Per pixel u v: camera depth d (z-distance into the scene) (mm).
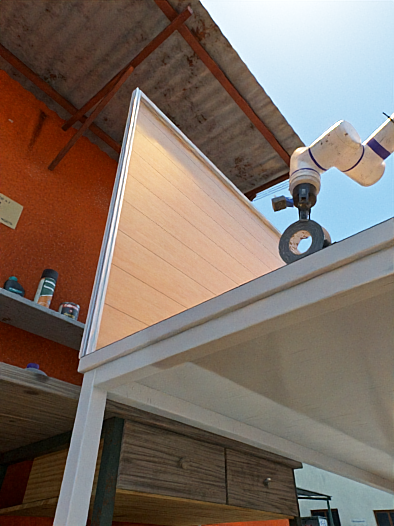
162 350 626
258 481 1363
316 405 910
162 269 1094
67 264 1938
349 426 1045
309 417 985
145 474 1016
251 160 2490
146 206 1159
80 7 1842
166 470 1073
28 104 2197
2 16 1917
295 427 1058
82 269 2000
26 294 1697
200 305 602
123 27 1879
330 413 957
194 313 603
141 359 651
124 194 1098
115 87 1953
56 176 2131
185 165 1478
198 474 1159
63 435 1138
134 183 1159
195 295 1172
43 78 2171
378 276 441
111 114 2308
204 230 1386
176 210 1288
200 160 1606
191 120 2285
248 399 878
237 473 1295
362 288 456
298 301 496
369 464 1424
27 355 1589
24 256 1767
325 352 680
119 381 691
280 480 1467
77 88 2194
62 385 911
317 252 501
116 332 865
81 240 2078
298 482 16494
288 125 2233
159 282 1060
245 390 832
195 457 1176
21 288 1564
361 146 1209
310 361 711
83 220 2151
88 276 2012
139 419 1052
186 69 2017
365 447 1225
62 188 2128
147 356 644
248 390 832
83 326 1613
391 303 551
